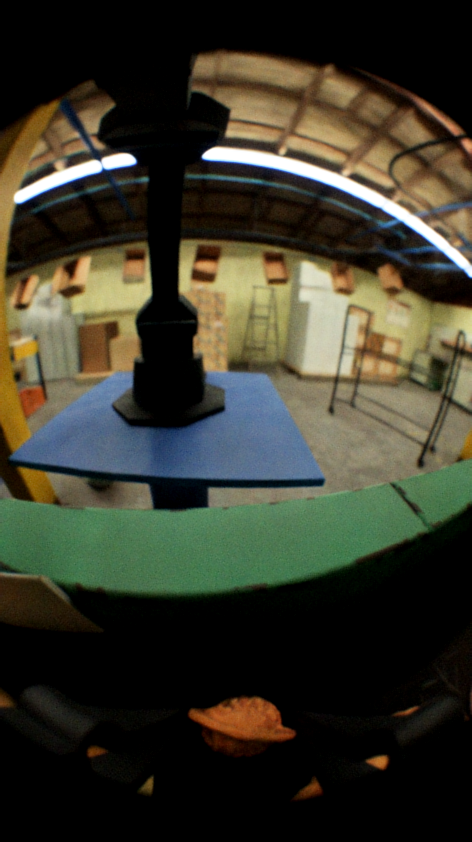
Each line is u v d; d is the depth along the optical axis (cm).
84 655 6.3
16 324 311.9
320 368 379.9
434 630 6.7
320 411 259.8
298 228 286.4
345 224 265.3
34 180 85.8
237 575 7.2
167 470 24.0
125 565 7.0
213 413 36.7
